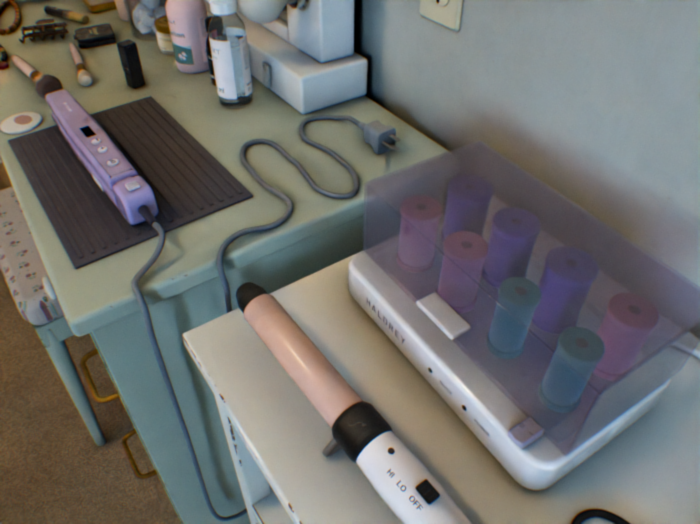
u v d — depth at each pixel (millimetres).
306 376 427
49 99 716
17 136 734
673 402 464
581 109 551
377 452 384
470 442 439
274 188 637
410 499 364
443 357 446
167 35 895
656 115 488
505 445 402
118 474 1188
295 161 678
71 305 514
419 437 442
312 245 650
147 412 650
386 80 798
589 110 544
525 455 387
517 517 395
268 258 620
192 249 571
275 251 600
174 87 834
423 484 363
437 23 666
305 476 418
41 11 1083
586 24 510
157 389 638
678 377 483
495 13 592
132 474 1189
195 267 553
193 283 557
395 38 745
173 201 624
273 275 641
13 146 710
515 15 572
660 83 474
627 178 538
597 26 502
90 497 1150
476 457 429
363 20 788
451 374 436
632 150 522
